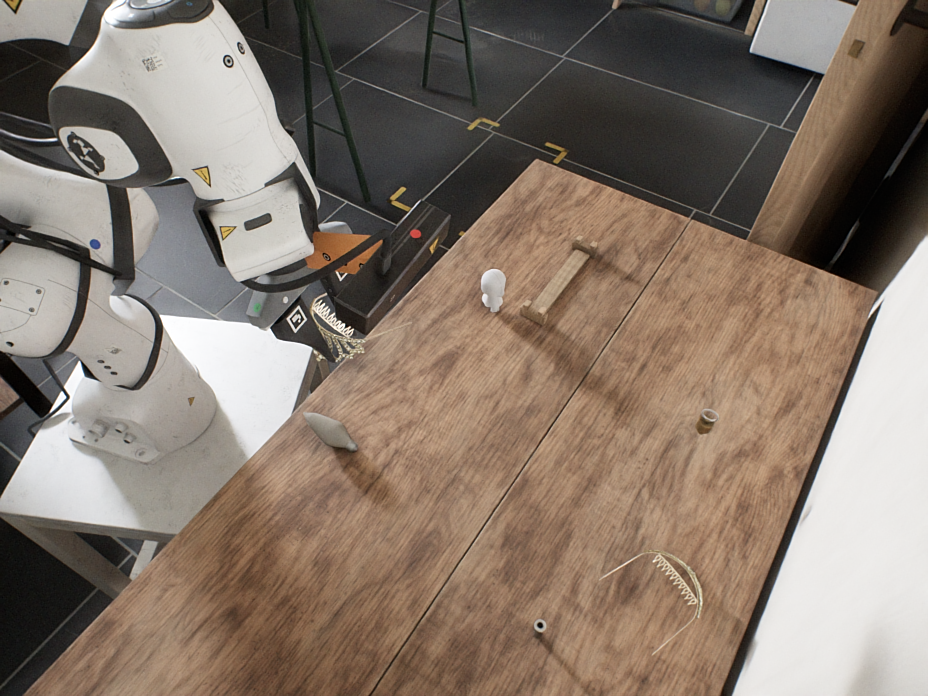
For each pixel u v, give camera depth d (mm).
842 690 420
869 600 453
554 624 697
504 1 3024
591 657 677
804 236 1290
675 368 894
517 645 685
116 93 459
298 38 2846
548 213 1084
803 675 499
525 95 2567
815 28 2464
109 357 830
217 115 452
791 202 1002
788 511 769
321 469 809
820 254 1683
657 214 1079
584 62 2704
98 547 1498
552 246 1037
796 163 961
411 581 726
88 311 745
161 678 670
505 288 985
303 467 811
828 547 605
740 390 871
